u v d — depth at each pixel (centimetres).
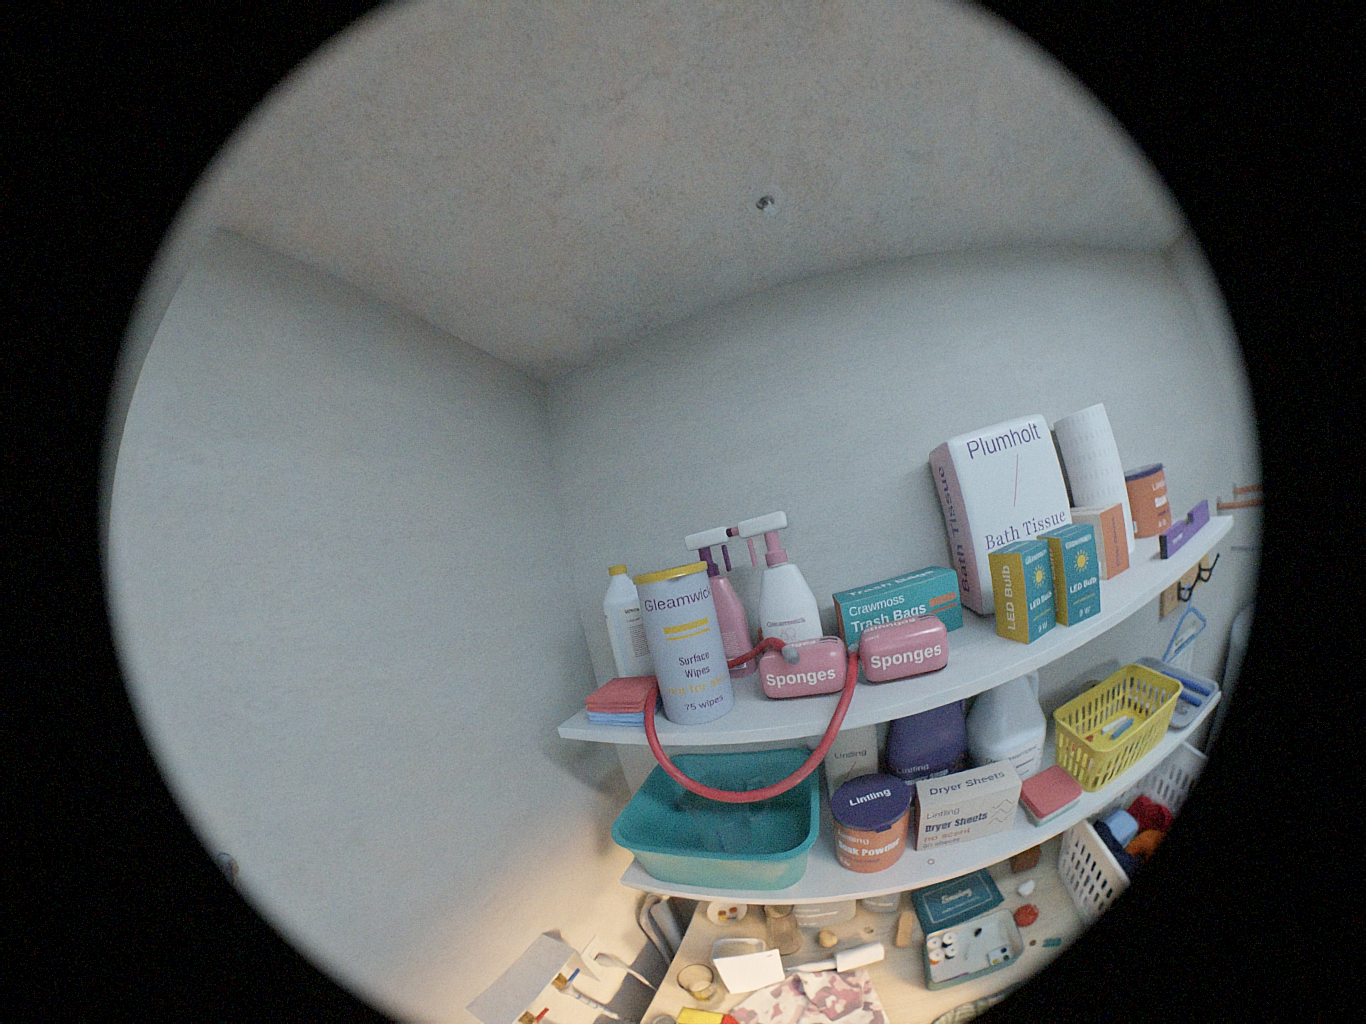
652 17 11.3
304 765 15.9
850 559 58.0
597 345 75.3
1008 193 29.6
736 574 65.1
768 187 38.9
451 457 52.3
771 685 39.6
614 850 54.9
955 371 51.8
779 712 36.8
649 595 42.0
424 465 46.5
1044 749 31.4
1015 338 46.0
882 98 20.0
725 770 60.4
